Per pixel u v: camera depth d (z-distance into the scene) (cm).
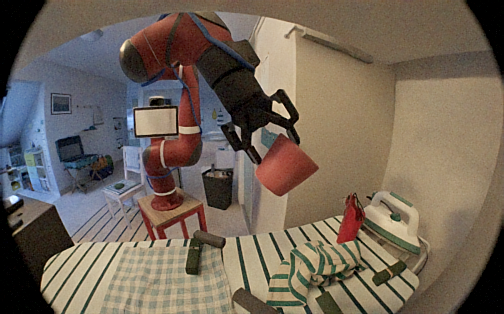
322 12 5.9
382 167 59.0
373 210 39.3
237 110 25.1
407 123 47.7
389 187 57.9
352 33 7.2
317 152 46.6
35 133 102.7
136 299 14.1
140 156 144.4
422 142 40.6
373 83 47.0
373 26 5.7
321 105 43.3
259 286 23.0
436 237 27.9
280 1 5.5
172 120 67.1
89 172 202.4
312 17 6.6
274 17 7.1
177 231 136.7
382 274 18.4
